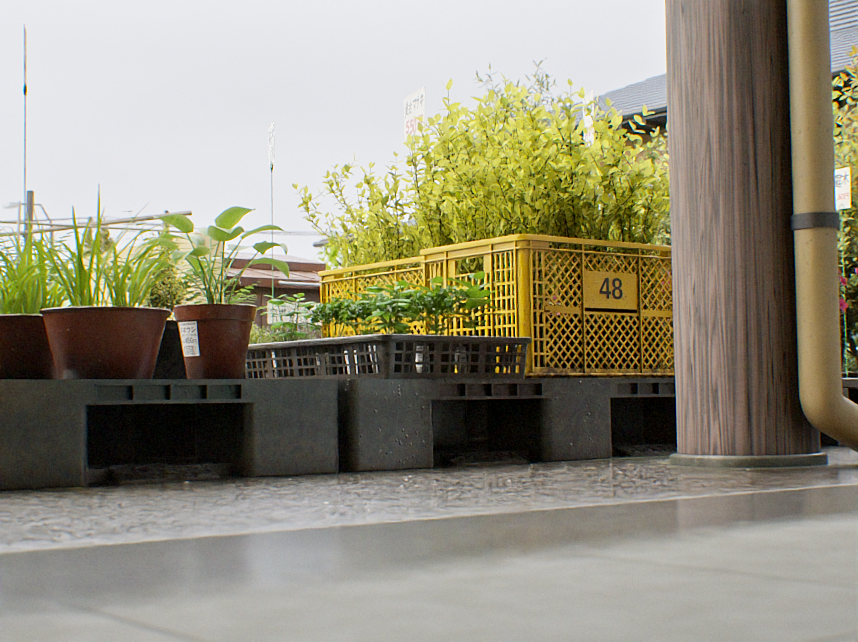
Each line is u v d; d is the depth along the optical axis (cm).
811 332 226.4
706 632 68.8
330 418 231.1
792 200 233.7
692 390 236.1
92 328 212.4
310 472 228.0
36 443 199.5
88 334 212.5
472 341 252.9
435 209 325.7
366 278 355.1
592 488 181.2
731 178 231.9
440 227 325.4
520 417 266.9
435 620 73.8
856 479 192.2
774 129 232.4
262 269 582.2
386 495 173.5
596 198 302.4
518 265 283.9
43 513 152.3
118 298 218.2
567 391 265.1
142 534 125.7
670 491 173.1
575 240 291.6
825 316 226.0
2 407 196.8
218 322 237.7
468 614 75.8
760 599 79.8
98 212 218.4
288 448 225.7
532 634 69.0
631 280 302.1
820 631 68.6
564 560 100.5
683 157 239.1
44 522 140.4
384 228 349.5
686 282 238.0
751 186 231.0
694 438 235.5
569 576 91.4
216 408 229.1
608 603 79.1
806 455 230.4
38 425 199.9
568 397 265.2
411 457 241.0
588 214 302.3
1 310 233.2
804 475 203.7
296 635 69.7
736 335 230.4
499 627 71.3
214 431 229.4
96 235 213.5
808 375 226.6
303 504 160.1
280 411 225.1
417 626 72.0
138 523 137.5
